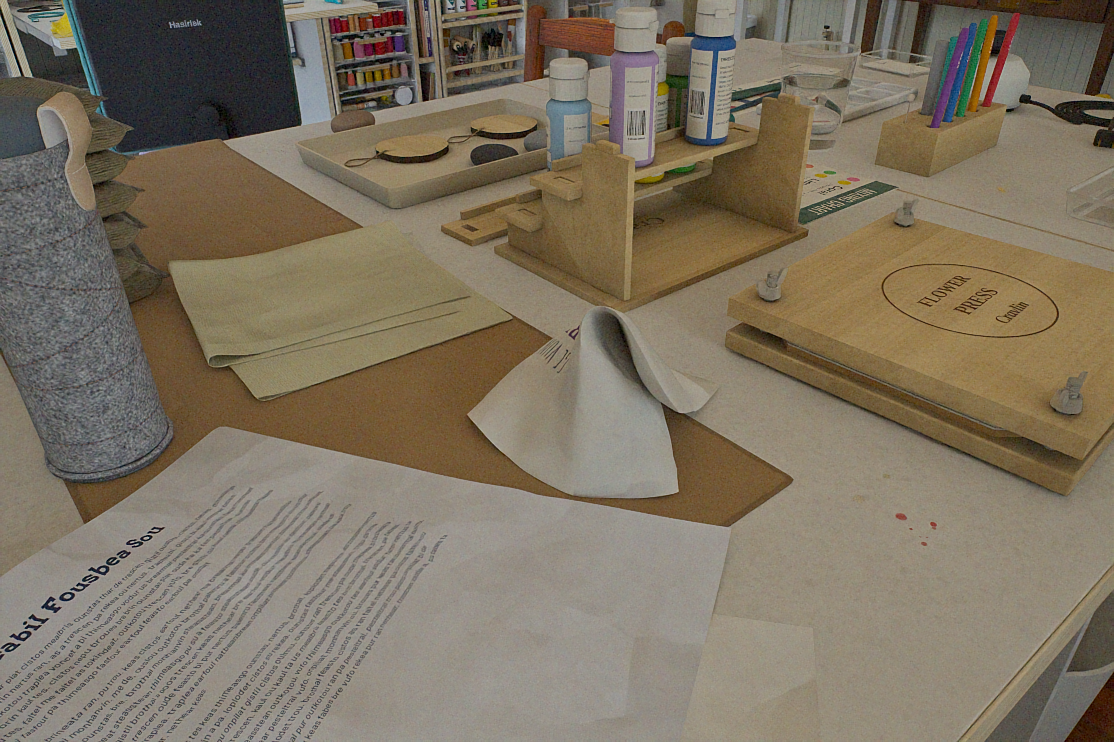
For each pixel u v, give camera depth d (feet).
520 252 2.077
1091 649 3.748
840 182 2.544
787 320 1.543
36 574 1.123
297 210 2.390
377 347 1.699
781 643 1.060
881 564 1.179
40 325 1.196
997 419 1.315
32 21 7.388
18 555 1.212
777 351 1.592
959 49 2.451
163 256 2.118
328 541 1.219
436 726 0.956
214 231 2.260
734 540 1.223
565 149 1.969
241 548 1.209
